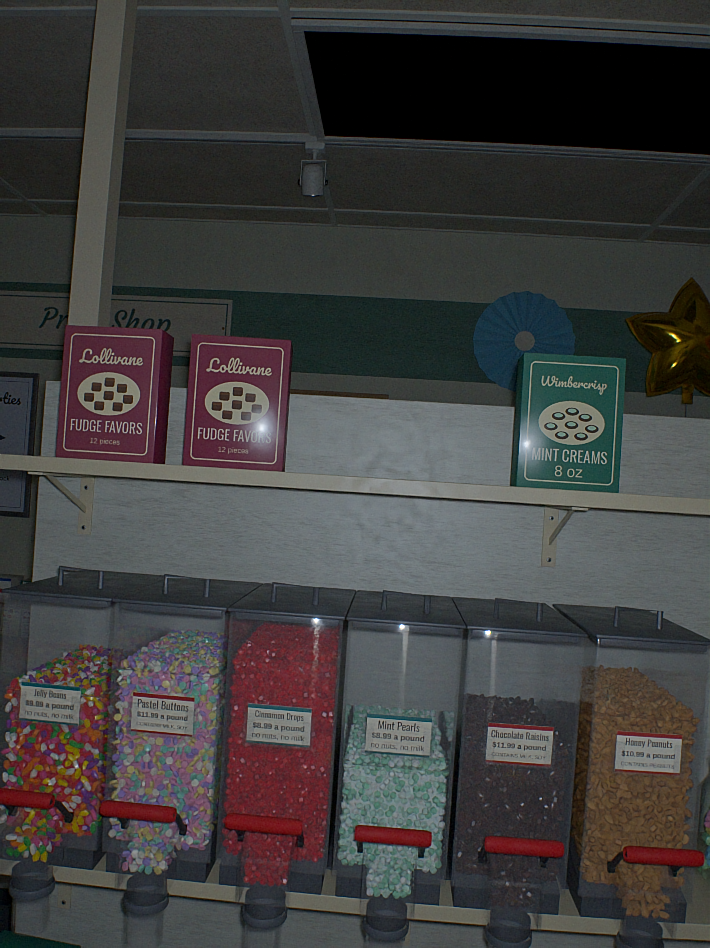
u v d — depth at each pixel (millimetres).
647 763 962
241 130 2272
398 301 3031
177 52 1861
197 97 2084
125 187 2778
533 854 883
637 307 2975
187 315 3068
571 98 1922
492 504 1283
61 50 1873
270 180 2640
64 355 1124
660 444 1269
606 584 1270
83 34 1798
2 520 3111
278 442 1139
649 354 2969
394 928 927
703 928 960
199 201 2881
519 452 1112
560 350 2964
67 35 1805
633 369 2972
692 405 2956
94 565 1322
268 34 1764
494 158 2350
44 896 962
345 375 3039
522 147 2203
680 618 1261
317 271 3053
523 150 2219
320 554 1299
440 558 1287
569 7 1583
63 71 1975
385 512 1294
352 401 1301
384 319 3033
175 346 3069
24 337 3107
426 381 3019
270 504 1306
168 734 999
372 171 2511
